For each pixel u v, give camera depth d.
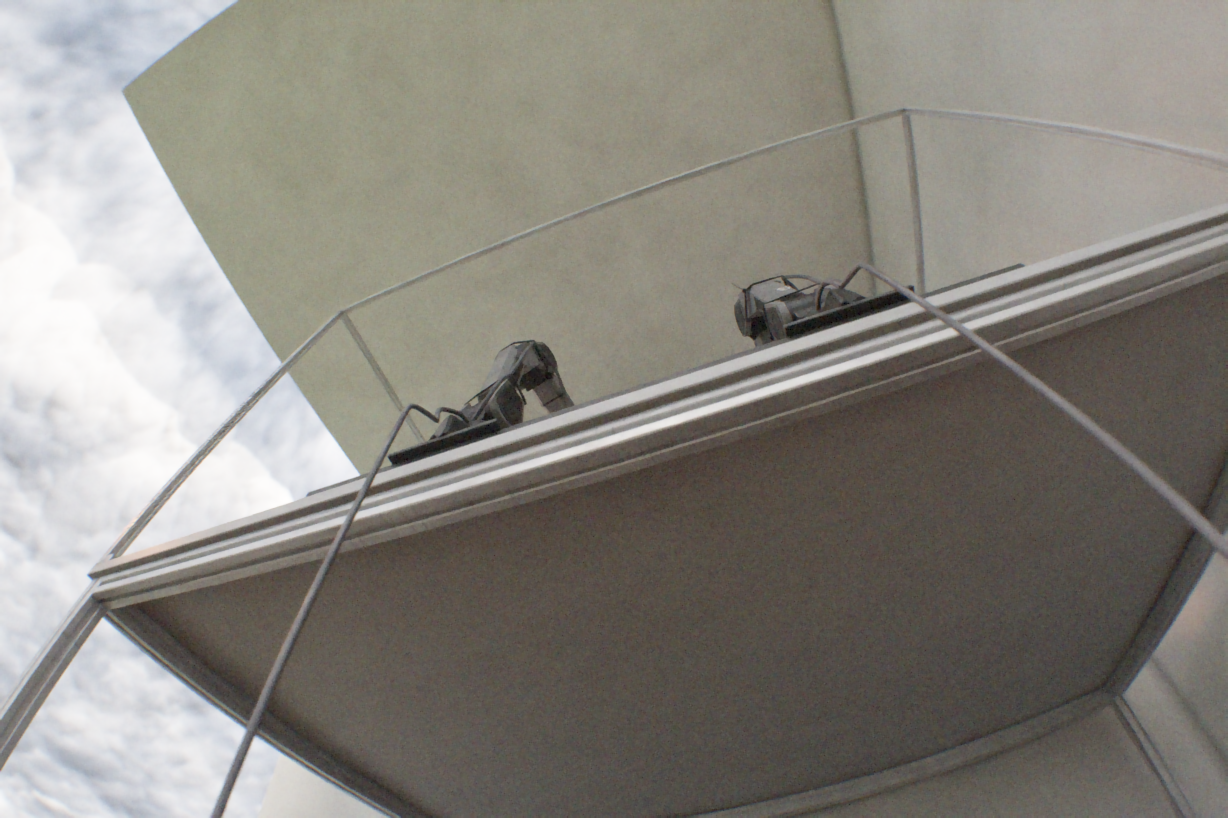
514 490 0.476
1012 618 0.682
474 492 0.469
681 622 0.638
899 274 1.979
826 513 0.540
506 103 1.865
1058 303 0.369
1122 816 0.731
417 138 1.924
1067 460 0.510
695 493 0.521
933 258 1.678
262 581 0.600
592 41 1.748
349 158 1.953
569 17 1.701
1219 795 0.629
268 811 1.495
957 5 1.046
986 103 1.114
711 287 2.274
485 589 0.599
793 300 0.601
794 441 0.488
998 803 0.898
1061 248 1.041
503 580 0.590
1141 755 0.753
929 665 0.737
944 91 1.264
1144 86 0.643
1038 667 0.787
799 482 0.516
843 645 0.685
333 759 0.897
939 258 1.638
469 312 2.328
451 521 0.489
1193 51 0.511
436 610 0.622
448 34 1.722
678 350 2.440
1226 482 0.531
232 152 1.905
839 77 1.794
